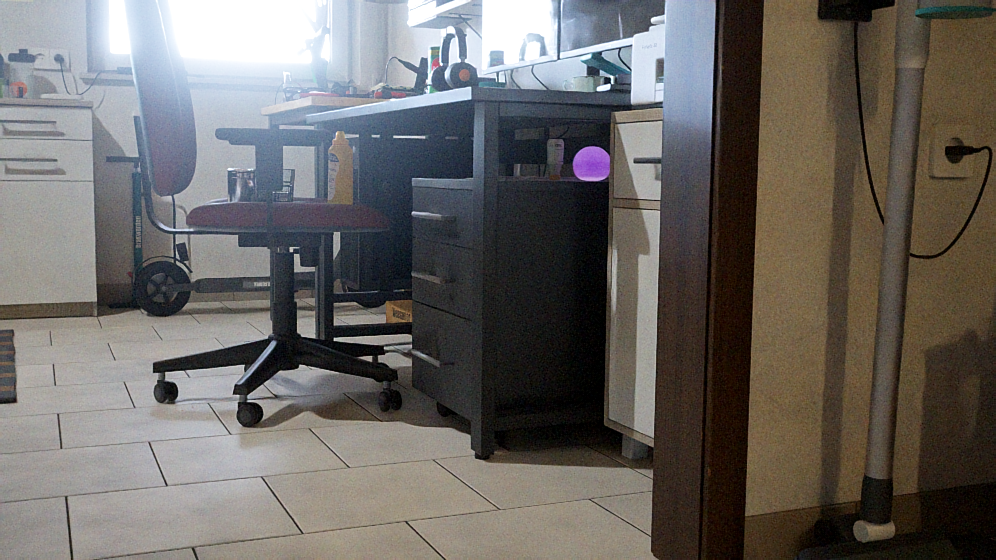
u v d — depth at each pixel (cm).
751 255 149.5
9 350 329.9
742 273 149.2
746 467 152.8
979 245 168.1
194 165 280.7
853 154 156.7
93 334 371.4
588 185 226.7
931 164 161.9
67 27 432.1
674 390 157.2
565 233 225.7
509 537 171.7
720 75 145.2
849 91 155.2
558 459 218.3
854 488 163.0
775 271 153.2
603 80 233.2
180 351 339.6
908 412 165.8
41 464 210.1
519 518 181.1
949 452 170.0
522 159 312.8
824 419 159.4
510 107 210.4
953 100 163.1
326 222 247.0
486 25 340.3
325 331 330.9
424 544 168.0
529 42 311.4
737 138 146.7
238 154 463.4
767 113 150.0
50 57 429.7
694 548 153.6
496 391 223.0
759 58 146.8
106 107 440.8
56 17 430.1
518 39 318.3
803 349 156.6
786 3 149.5
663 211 158.6
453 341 231.3
